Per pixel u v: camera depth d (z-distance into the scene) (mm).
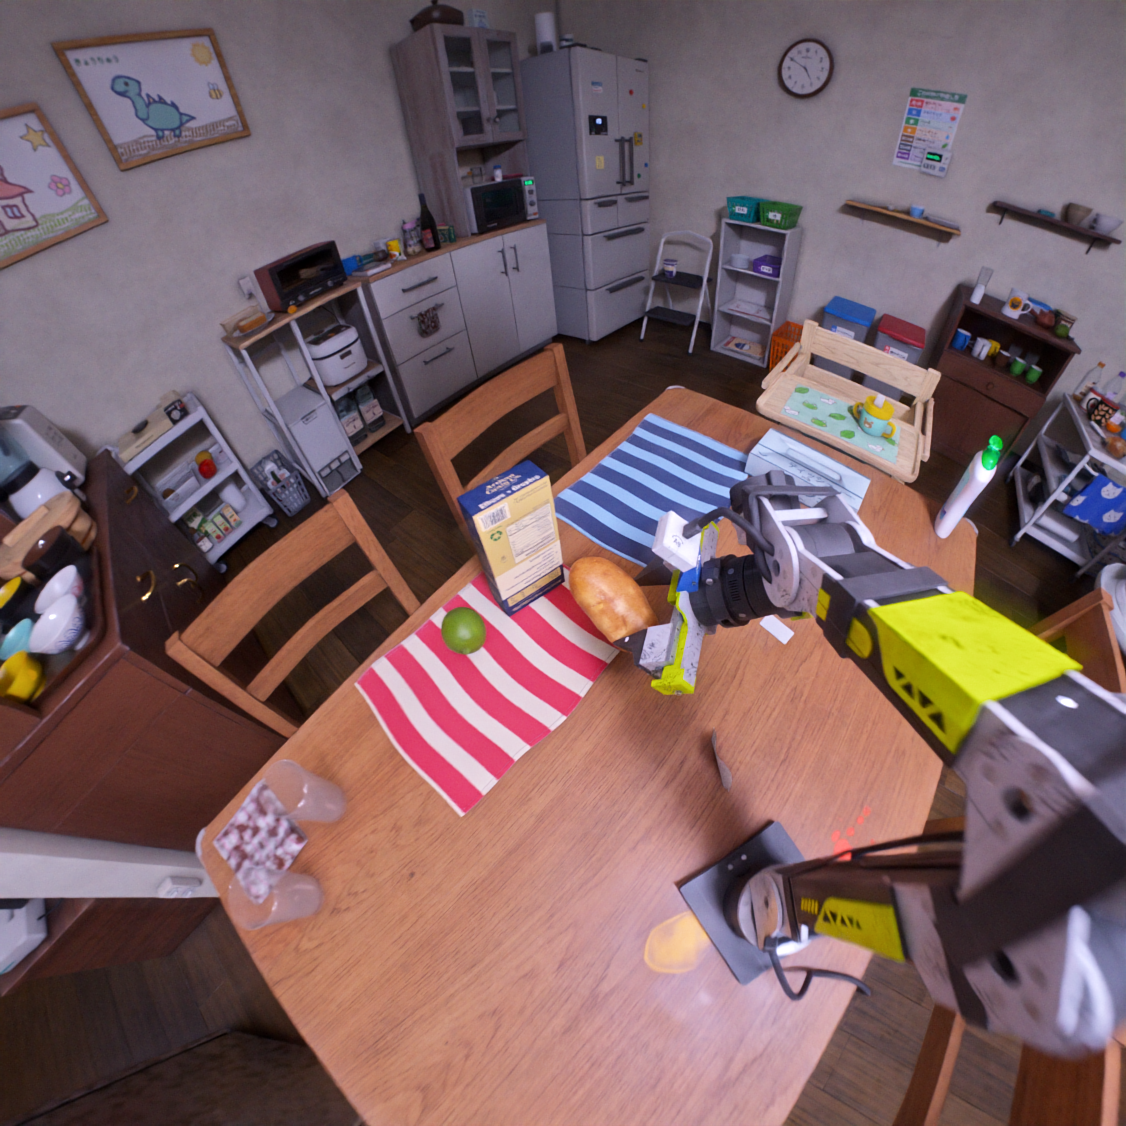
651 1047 286
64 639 416
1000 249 1248
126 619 538
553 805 472
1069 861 62
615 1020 309
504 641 614
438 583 1561
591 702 552
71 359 942
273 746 851
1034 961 64
